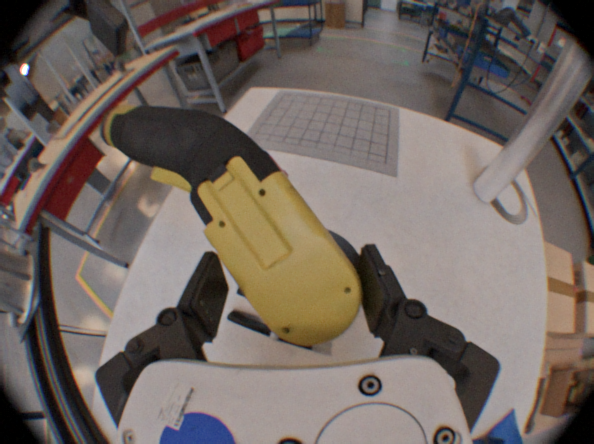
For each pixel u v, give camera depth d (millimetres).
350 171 273
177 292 219
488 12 460
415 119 317
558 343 331
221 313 105
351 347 181
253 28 1916
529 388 104
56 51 3478
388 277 84
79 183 697
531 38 391
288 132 313
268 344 189
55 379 117
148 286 225
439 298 190
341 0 2567
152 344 64
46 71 3581
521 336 144
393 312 77
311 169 279
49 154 590
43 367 137
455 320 176
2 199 865
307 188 266
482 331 163
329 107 337
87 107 683
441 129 304
